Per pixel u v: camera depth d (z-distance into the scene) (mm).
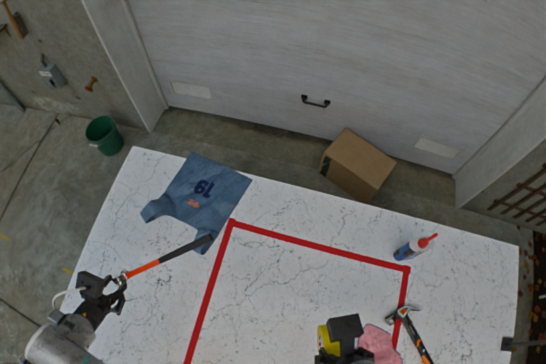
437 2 1066
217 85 2030
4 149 2300
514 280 1098
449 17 1108
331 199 1261
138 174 1313
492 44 1125
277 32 1504
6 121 2444
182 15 1528
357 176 1855
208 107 2297
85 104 2179
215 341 1038
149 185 1290
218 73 1915
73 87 1986
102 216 1232
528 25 938
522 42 1030
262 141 2269
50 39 1519
